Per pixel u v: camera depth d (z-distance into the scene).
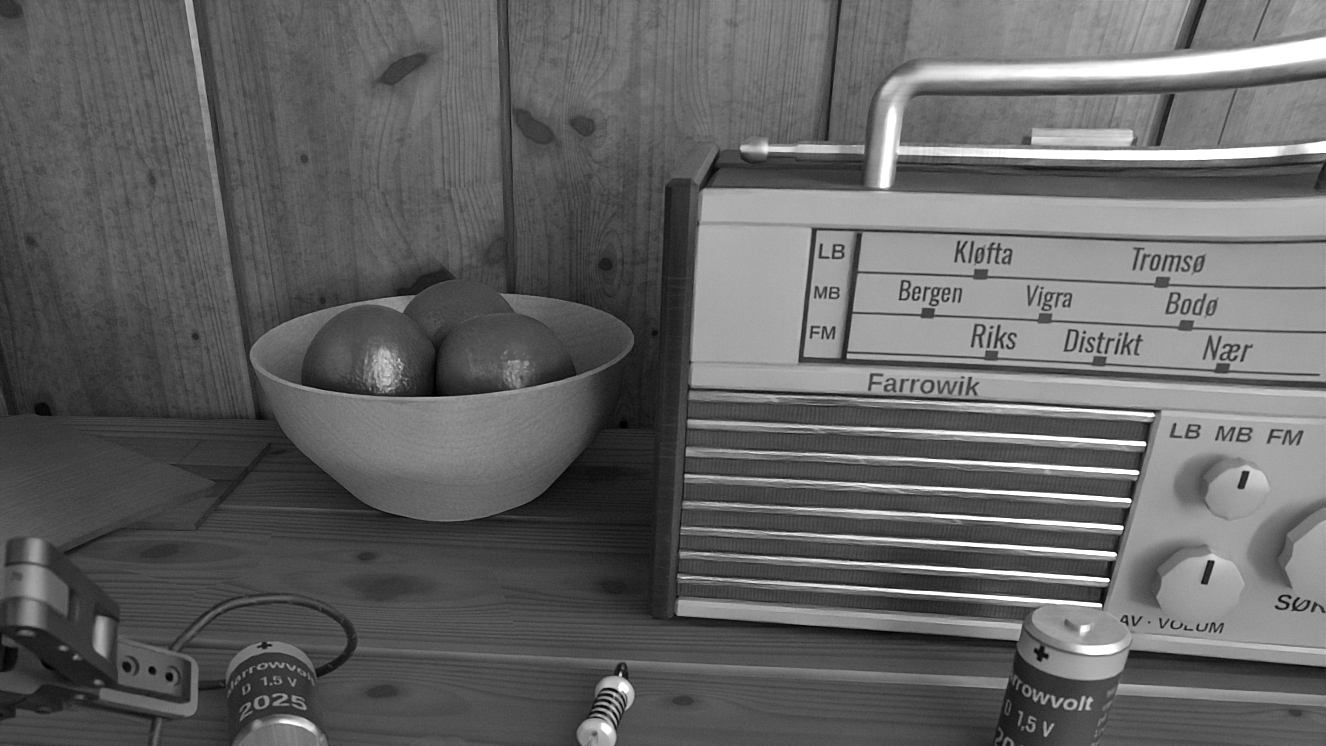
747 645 0.501
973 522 0.462
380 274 0.720
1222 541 0.444
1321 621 0.453
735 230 0.418
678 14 0.619
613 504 0.634
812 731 0.445
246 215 0.715
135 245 0.730
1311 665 0.466
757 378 0.446
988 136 0.631
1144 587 0.461
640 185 0.671
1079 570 0.468
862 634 0.507
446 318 0.613
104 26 0.659
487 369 0.558
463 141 0.670
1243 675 0.472
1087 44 0.601
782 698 0.465
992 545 0.466
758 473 0.473
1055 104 0.618
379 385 0.569
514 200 0.691
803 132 0.644
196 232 0.721
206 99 0.677
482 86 0.652
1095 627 0.386
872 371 0.437
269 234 0.717
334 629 0.522
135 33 0.659
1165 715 0.449
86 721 0.463
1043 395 0.428
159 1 0.648
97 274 0.744
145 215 0.718
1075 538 0.461
